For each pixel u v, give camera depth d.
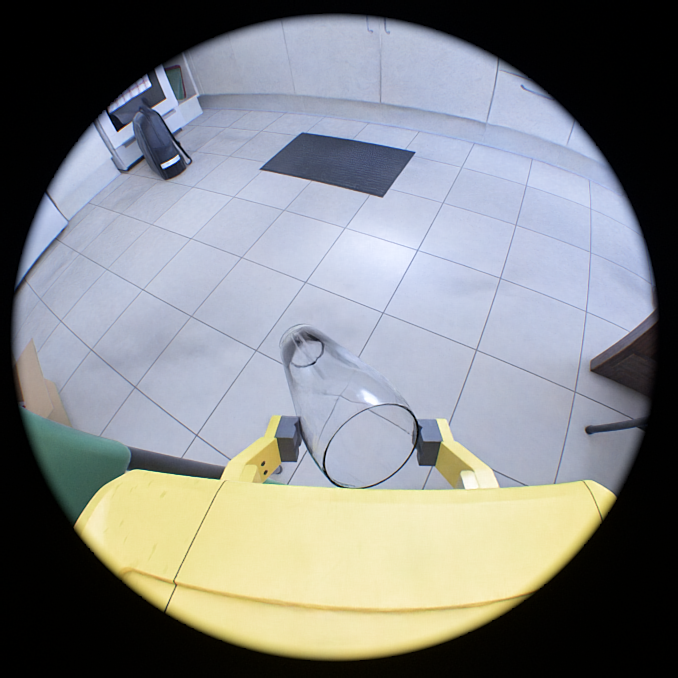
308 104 1.740
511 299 0.964
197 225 1.337
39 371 0.763
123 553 0.074
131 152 1.660
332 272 1.102
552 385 0.809
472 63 1.077
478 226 1.144
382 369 0.893
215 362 0.967
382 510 0.089
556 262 1.021
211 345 1.001
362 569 0.073
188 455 0.825
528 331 0.900
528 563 0.069
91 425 0.899
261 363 0.947
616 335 0.854
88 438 0.177
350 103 1.612
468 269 1.043
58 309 1.194
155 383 0.952
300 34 1.291
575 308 0.920
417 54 1.163
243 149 1.655
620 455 0.680
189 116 2.002
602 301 0.921
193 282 1.157
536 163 1.334
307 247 1.180
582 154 1.178
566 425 0.749
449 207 1.213
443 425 0.134
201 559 0.075
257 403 0.883
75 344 1.078
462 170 1.338
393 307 0.998
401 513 0.088
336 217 1.250
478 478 0.105
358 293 1.042
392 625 0.061
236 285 1.122
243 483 0.101
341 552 0.078
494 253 1.068
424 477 0.737
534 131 1.196
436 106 1.348
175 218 1.390
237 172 1.528
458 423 0.793
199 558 0.076
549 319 0.912
